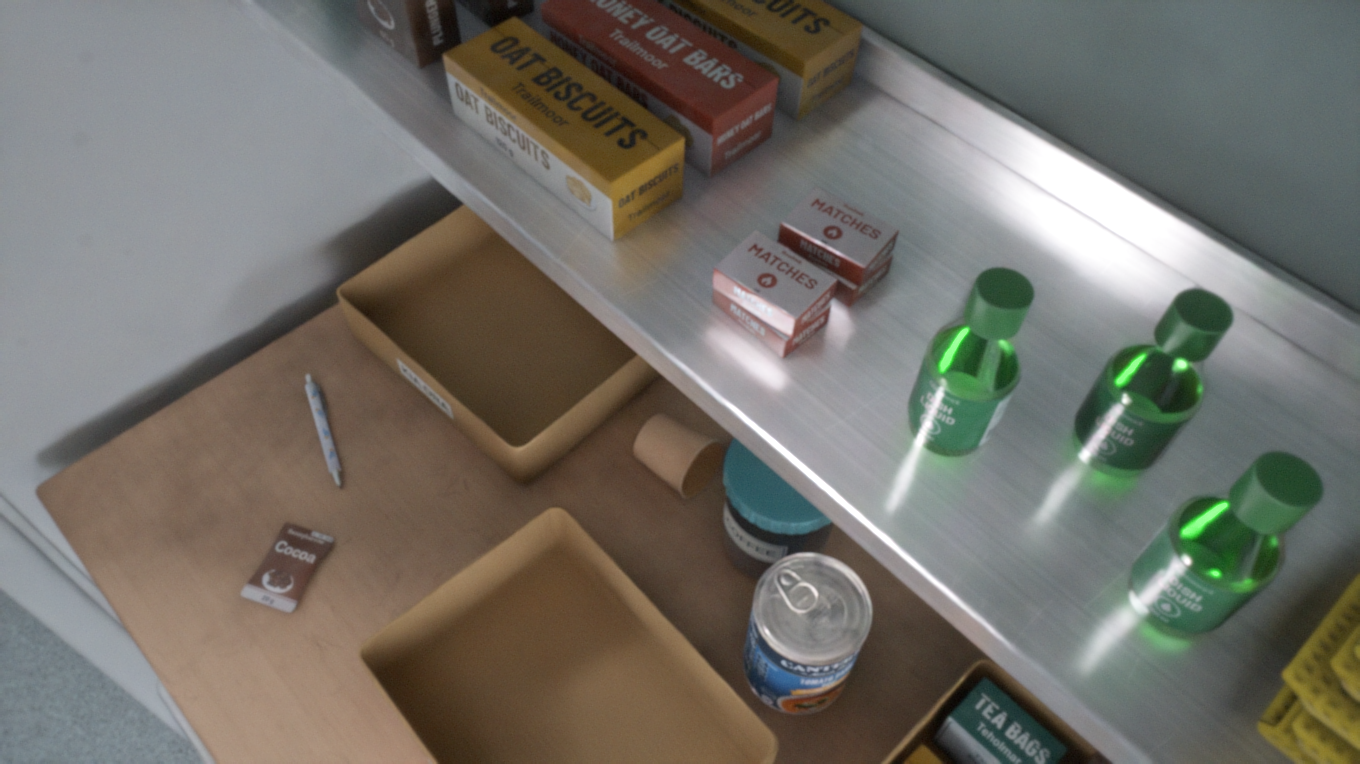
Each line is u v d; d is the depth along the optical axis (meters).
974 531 0.471
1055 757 0.742
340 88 0.666
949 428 0.469
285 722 0.812
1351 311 0.513
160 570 0.887
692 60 0.600
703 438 0.911
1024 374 0.525
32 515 1.005
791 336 0.514
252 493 0.933
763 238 0.534
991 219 0.590
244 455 0.956
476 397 0.995
